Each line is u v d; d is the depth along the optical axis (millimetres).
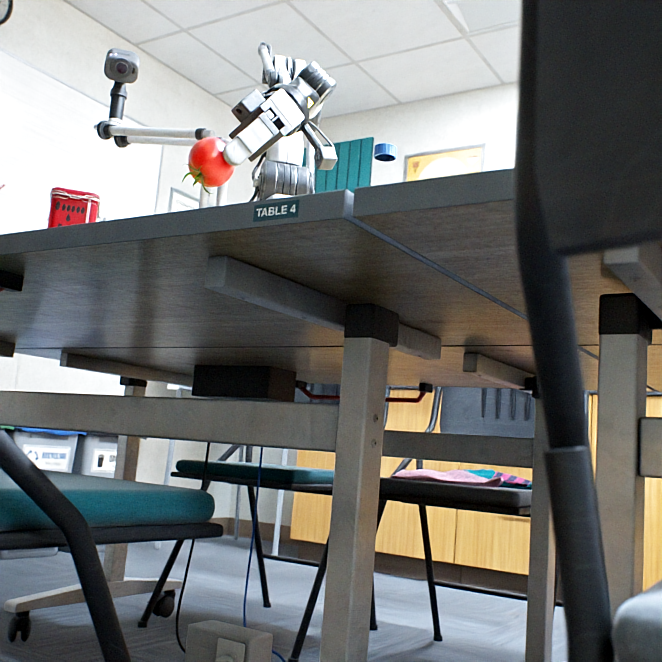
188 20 3745
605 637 359
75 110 3691
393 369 1773
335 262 819
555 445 405
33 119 3495
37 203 3506
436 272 827
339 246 754
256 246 779
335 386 2599
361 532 934
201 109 4454
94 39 3811
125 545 2187
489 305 976
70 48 3690
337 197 667
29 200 3471
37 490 639
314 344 1462
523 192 328
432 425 2345
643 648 335
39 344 1842
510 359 1453
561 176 286
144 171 4057
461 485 1840
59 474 953
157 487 853
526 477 3198
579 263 746
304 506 3736
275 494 4446
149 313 1253
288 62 1406
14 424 1305
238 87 4405
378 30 3700
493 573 3281
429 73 4072
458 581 3355
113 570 2150
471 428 2351
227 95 4517
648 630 336
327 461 3712
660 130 258
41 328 1547
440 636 2300
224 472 2133
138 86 4050
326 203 672
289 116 1027
